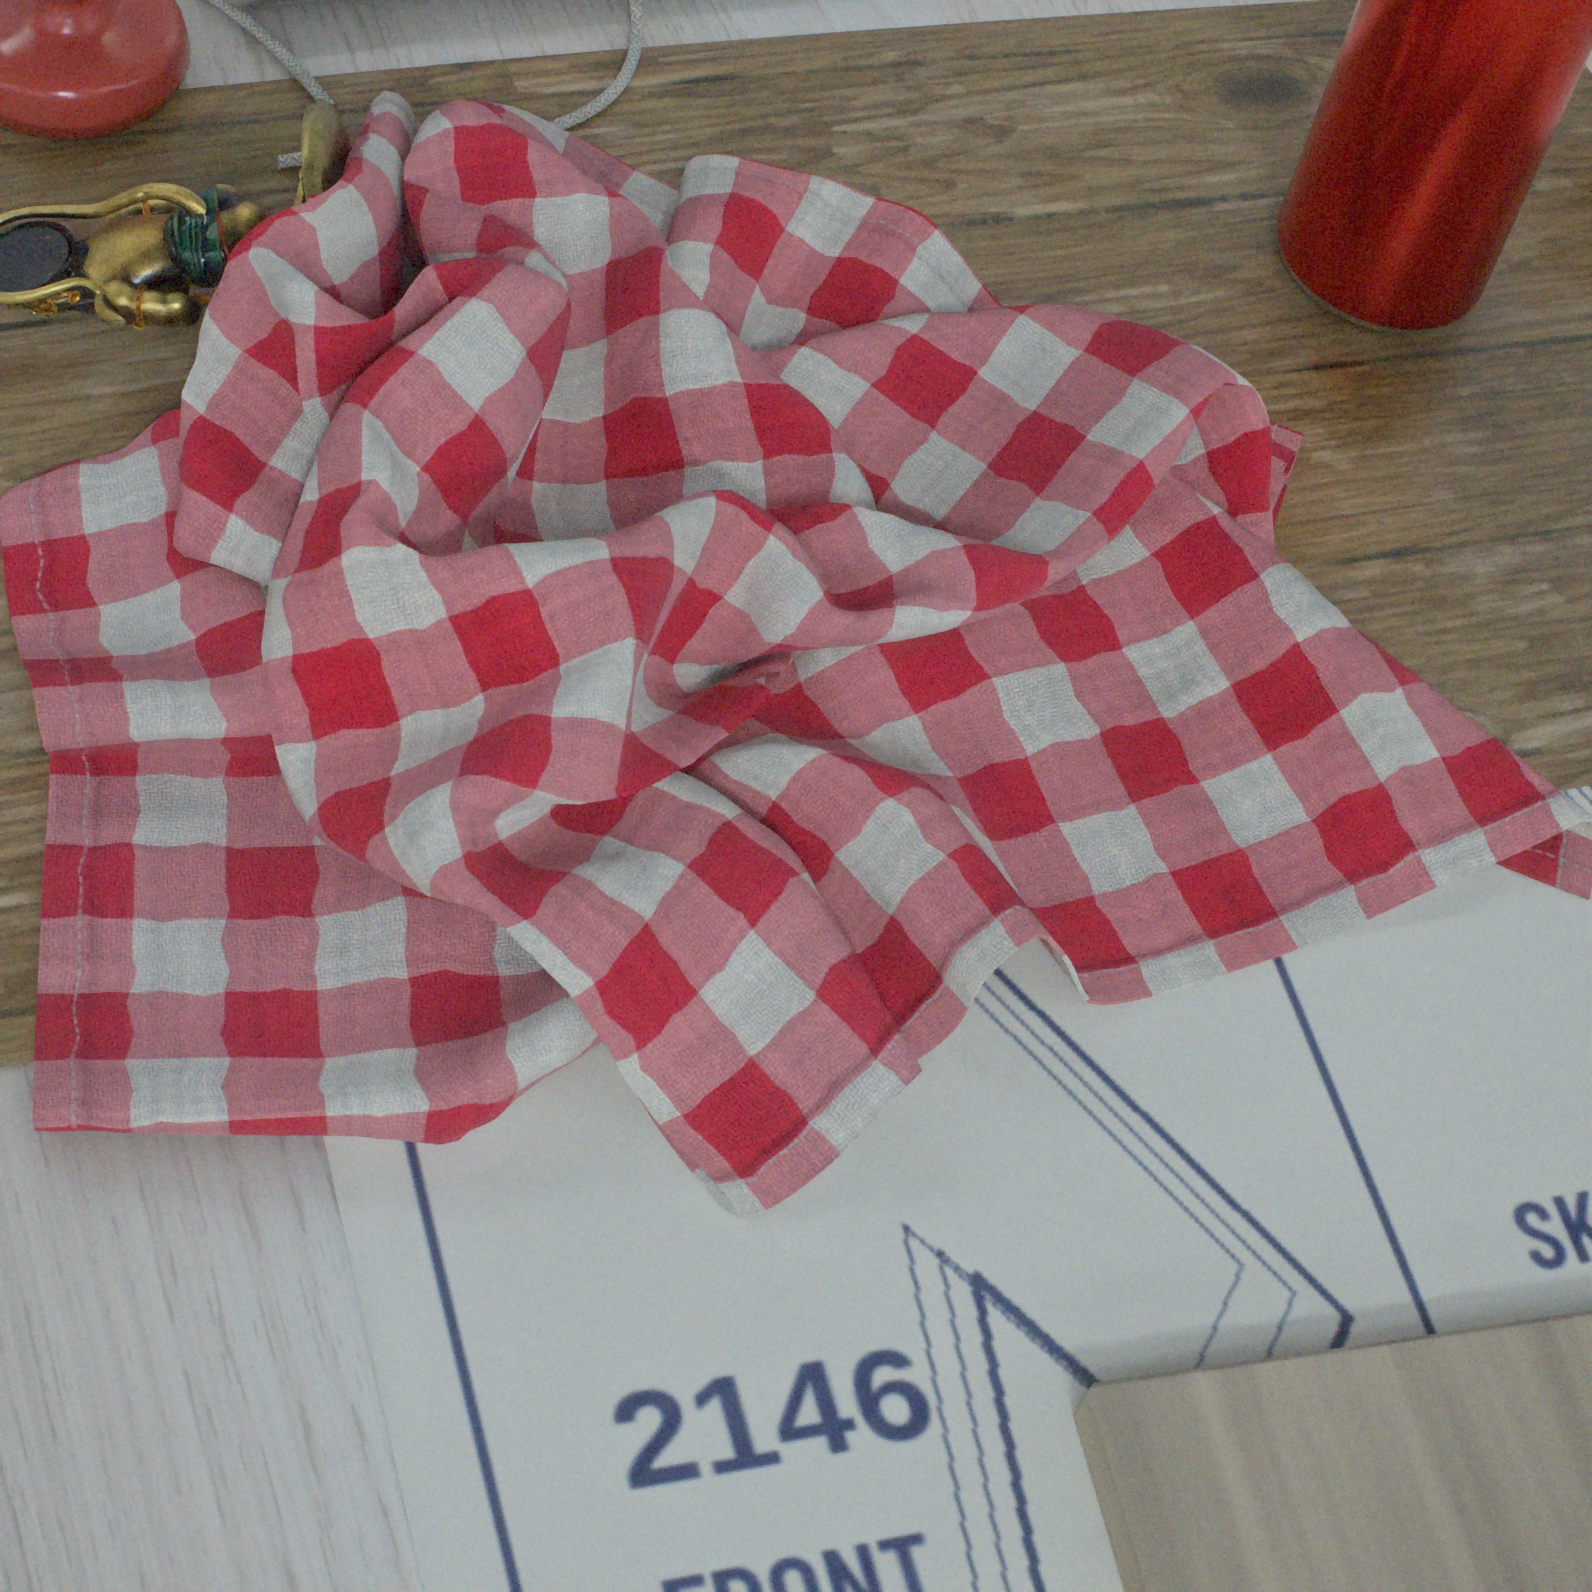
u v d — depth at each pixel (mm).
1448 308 791
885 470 726
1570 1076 666
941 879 638
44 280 706
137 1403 563
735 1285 600
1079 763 688
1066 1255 617
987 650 693
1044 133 825
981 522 711
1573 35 722
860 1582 567
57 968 612
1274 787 695
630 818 631
